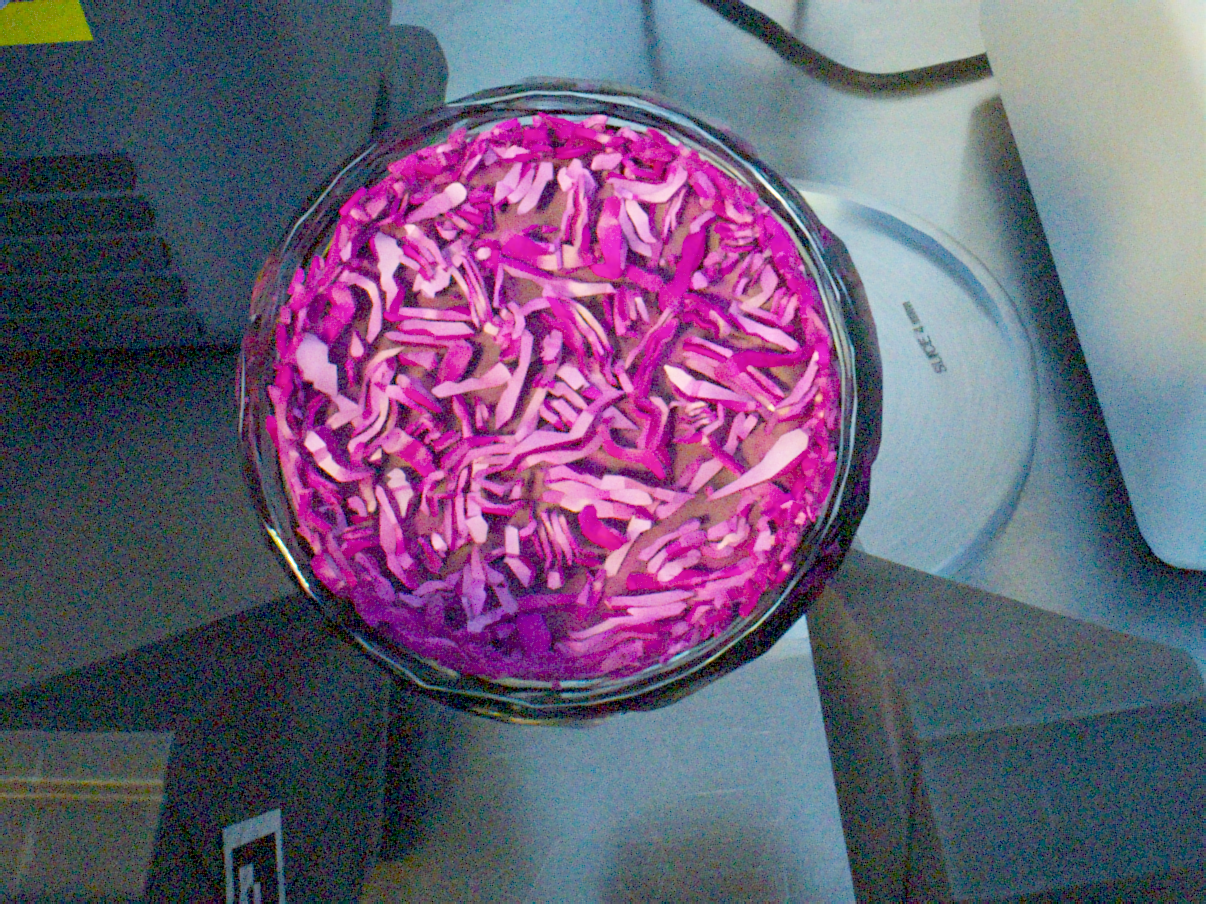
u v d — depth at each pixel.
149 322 0.372
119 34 0.311
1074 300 0.465
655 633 0.161
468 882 0.335
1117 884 0.096
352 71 0.423
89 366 0.399
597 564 0.164
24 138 0.325
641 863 0.344
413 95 0.511
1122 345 0.414
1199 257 0.347
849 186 0.555
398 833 0.343
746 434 0.170
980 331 0.493
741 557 0.167
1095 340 0.442
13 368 0.395
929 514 0.433
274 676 0.127
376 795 0.320
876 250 0.521
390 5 0.489
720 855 0.347
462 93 0.584
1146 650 0.115
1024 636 0.125
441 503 0.165
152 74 0.322
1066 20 0.456
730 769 0.368
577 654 0.158
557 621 0.162
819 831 0.355
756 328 0.172
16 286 0.356
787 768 0.369
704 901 0.337
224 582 0.348
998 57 0.556
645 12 0.635
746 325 0.172
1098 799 0.101
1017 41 0.524
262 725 0.121
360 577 0.157
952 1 0.653
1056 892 0.095
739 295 0.174
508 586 0.163
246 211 0.359
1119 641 0.119
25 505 0.358
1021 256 0.530
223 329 0.384
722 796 0.361
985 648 0.121
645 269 0.177
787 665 0.394
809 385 0.170
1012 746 0.106
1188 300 0.357
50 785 0.092
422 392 0.164
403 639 0.152
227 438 0.384
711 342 0.172
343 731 0.151
